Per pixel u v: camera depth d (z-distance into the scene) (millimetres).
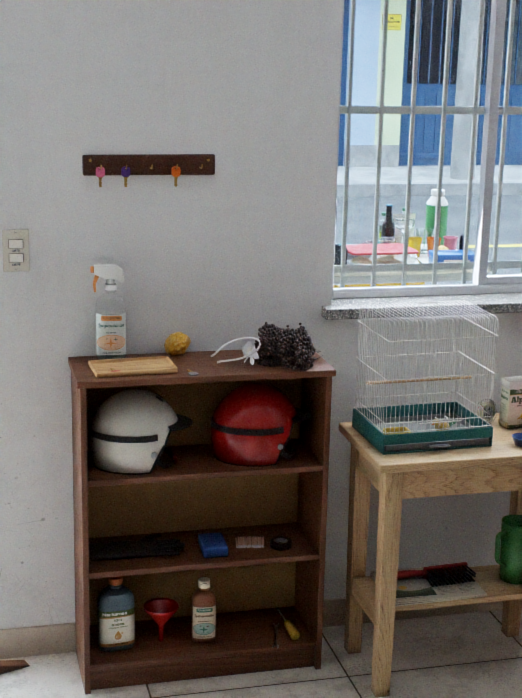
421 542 3864
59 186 3315
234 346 3550
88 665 3412
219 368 3348
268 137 3420
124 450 3308
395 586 3374
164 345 3470
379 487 3336
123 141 3326
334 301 3637
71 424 3491
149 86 3306
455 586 3547
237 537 3603
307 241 3524
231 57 3339
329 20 3378
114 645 3487
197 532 3631
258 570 3732
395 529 3328
